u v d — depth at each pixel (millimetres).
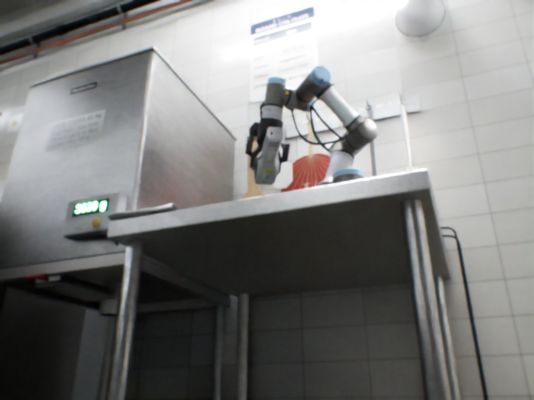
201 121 1597
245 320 1500
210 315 1626
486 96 1564
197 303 1602
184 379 1570
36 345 1597
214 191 1605
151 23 2379
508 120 1505
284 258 1178
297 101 1497
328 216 920
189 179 1457
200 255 1153
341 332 1441
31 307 1602
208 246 1089
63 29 2558
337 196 864
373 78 1757
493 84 1572
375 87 1738
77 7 2596
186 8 2322
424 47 1727
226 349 1557
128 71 1382
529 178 1413
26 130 1453
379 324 1409
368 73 1774
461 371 1283
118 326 969
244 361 1449
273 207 905
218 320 1532
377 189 841
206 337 1600
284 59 1951
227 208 944
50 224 1255
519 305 1294
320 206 875
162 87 1393
